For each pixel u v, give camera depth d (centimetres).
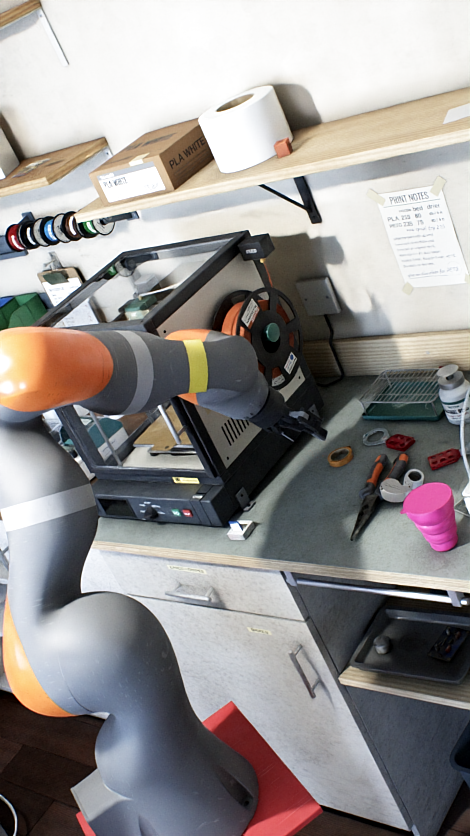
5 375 142.6
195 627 221.2
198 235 236.3
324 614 200.3
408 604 213.1
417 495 166.5
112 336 159.9
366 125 184.0
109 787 156.2
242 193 221.4
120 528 217.7
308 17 187.3
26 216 265.4
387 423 209.2
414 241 203.7
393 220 203.7
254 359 176.1
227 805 157.7
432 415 204.3
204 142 209.0
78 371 146.7
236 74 203.6
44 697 145.7
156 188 203.9
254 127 189.5
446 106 173.1
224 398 176.1
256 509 201.9
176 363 165.2
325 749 222.0
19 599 146.6
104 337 157.4
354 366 231.0
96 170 210.9
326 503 193.5
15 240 257.7
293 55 193.8
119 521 220.4
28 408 146.1
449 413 196.8
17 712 333.8
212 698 237.1
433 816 230.2
